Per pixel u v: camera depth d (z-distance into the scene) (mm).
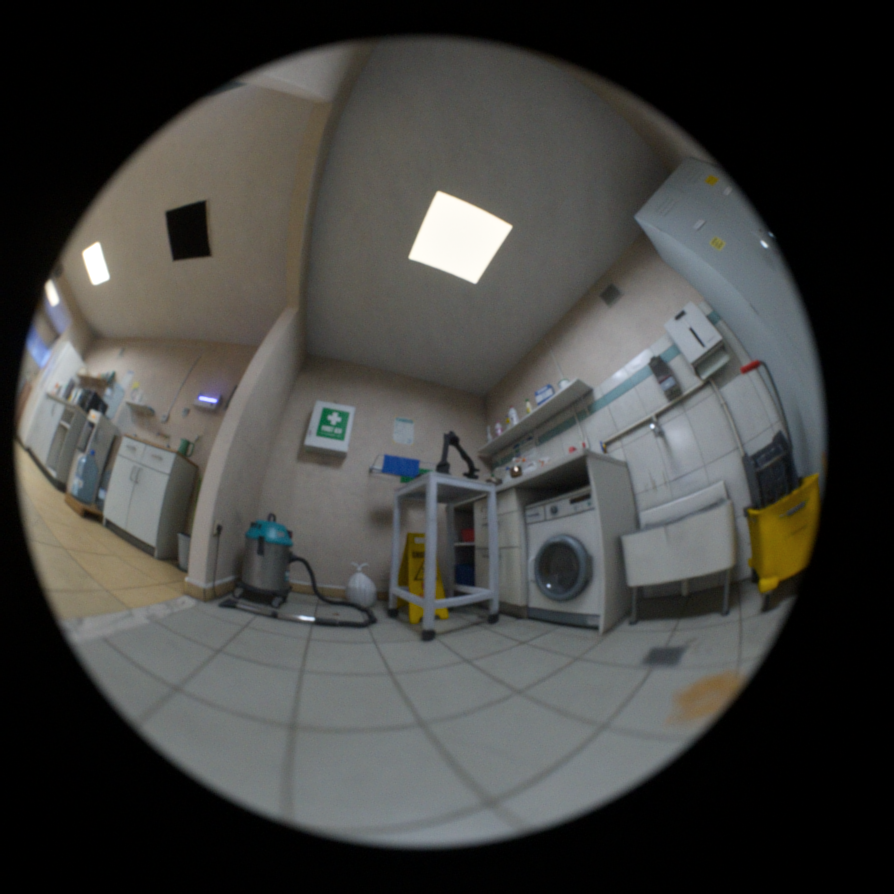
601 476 894
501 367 2485
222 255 1061
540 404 1800
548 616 883
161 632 224
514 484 1320
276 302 1662
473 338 2141
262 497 1604
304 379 2182
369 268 1485
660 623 386
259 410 1367
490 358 2373
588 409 1447
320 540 1656
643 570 560
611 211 710
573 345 1627
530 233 1112
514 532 1254
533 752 114
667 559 473
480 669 535
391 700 362
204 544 756
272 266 1321
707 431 568
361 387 2392
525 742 151
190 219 596
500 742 171
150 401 1335
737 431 375
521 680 416
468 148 599
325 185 809
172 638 240
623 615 615
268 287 1498
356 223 1125
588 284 1370
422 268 1496
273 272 1375
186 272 1031
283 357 1602
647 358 962
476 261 1398
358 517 1851
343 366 2421
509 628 907
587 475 1184
